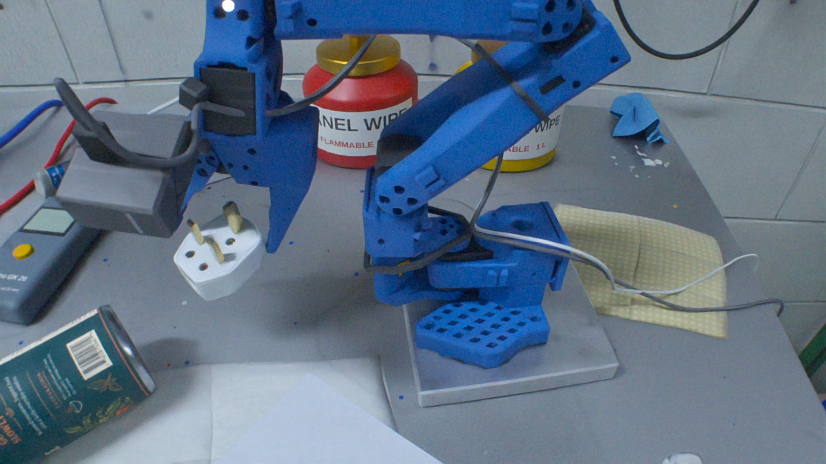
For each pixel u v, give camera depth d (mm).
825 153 759
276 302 392
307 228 455
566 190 511
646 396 345
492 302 353
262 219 461
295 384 341
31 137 558
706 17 616
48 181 443
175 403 323
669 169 550
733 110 710
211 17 197
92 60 635
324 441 312
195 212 465
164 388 330
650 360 367
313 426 319
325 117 484
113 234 438
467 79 267
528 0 199
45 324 360
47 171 442
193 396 328
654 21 623
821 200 827
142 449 297
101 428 303
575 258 318
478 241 325
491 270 323
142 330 364
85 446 293
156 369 341
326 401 333
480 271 324
